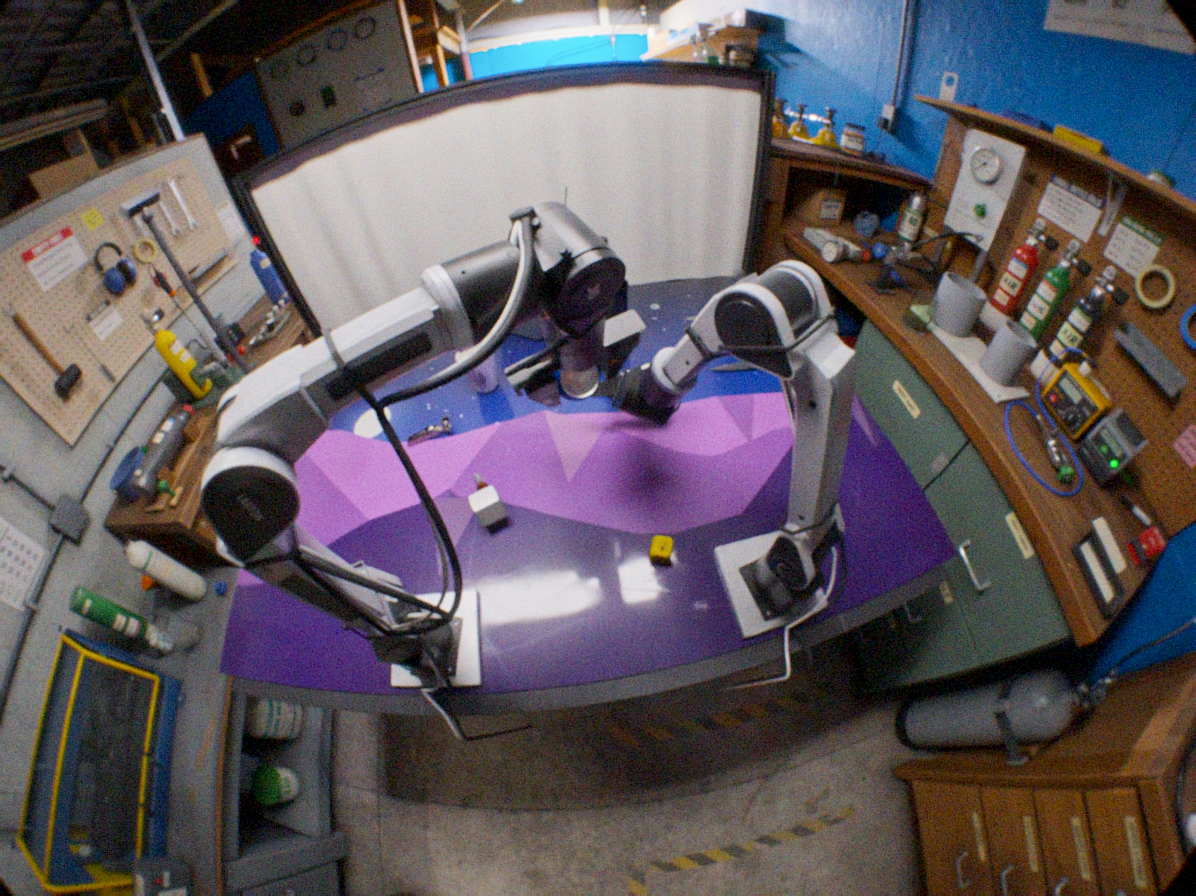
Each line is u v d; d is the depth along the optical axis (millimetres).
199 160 833
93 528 522
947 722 577
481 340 218
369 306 969
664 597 502
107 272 518
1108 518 290
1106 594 218
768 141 715
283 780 652
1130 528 254
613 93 640
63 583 371
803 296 249
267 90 1380
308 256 797
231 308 1231
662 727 960
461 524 609
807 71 1177
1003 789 287
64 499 415
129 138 1084
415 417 790
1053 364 482
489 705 425
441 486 663
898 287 822
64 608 352
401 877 619
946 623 574
